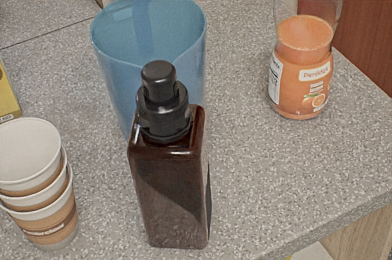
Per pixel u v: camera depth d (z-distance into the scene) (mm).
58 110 763
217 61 810
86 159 700
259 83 773
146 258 601
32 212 537
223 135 712
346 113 724
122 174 680
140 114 480
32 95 787
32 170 595
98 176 681
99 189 667
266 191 649
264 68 793
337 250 1006
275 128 715
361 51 1325
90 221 637
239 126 721
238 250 600
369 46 1327
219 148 698
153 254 603
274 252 605
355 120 715
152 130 484
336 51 807
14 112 749
